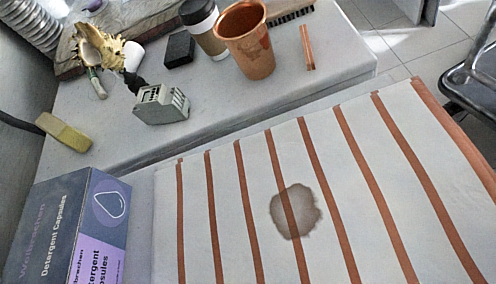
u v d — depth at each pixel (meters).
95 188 0.371
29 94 0.767
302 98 0.428
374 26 1.657
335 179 0.325
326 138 0.354
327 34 0.444
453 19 1.480
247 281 0.308
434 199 0.278
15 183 0.643
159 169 0.438
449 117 0.312
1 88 0.695
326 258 0.289
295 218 0.321
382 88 0.360
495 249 0.242
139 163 0.493
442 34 1.461
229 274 0.318
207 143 0.430
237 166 0.384
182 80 0.527
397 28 1.588
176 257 0.352
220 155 0.403
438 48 1.431
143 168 0.455
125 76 0.496
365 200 0.302
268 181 0.356
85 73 0.684
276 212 0.333
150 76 0.573
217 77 0.493
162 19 0.591
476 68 0.951
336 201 0.313
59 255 0.319
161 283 0.343
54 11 0.993
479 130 1.177
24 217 0.375
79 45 0.425
